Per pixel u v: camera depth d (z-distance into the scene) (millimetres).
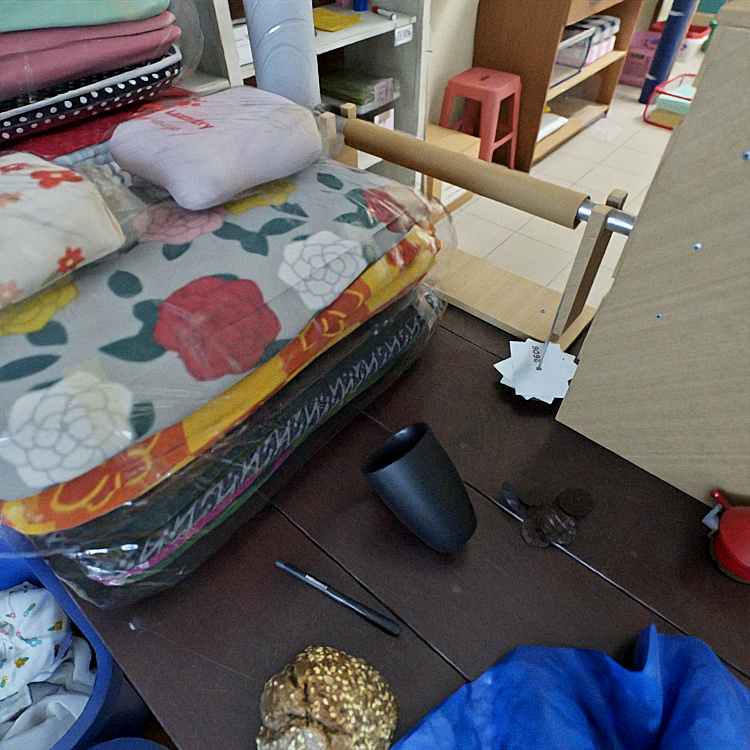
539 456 596
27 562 667
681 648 442
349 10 1620
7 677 620
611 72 2955
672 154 377
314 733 381
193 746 409
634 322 480
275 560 514
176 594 492
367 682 412
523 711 388
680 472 548
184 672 446
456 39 2318
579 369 559
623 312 481
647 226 420
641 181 2558
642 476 576
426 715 416
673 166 381
